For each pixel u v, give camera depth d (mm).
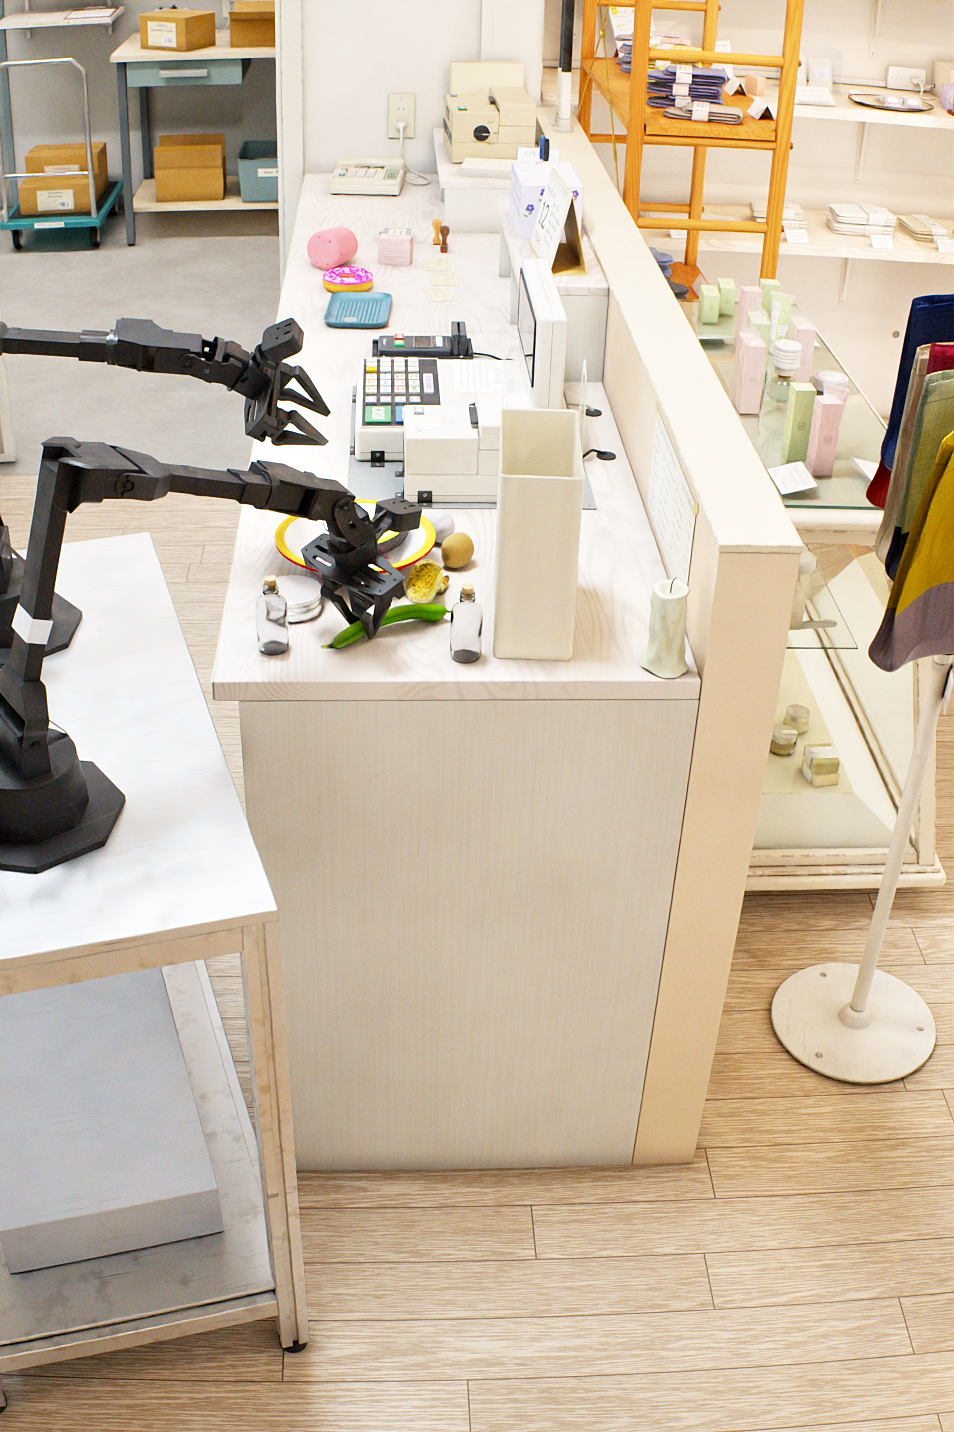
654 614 1842
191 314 5673
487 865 2029
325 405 2010
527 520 1792
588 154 3381
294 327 1864
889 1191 2352
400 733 1902
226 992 2706
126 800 1768
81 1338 1949
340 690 1862
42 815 1671
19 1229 1968
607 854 2026
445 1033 2208
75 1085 2182
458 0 3681
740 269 4684
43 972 1570
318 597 1966
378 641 1931
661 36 3636
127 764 1827
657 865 2040
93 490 1529
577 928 2100
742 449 1990
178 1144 2099
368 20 3703
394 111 3841
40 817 1671
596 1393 2052
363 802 1961
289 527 2088
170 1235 2066
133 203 6459
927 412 1753
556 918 2088
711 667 1863
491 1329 2140
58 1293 1995
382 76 3792
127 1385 2040
